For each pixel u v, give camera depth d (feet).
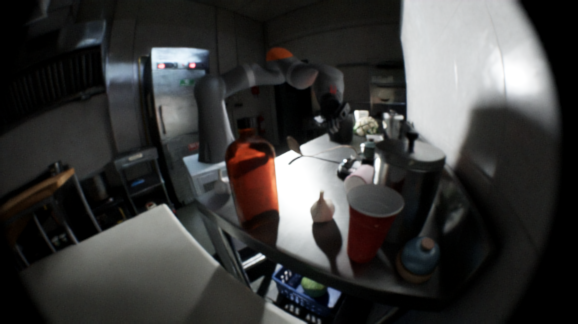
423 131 1.733
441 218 0.664
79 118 3.292
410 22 1.436
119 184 5.221
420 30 1.119
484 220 0.273
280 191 1.464
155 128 5.111
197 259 0.739
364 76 8.190
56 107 2.132
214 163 2.472
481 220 0.268
